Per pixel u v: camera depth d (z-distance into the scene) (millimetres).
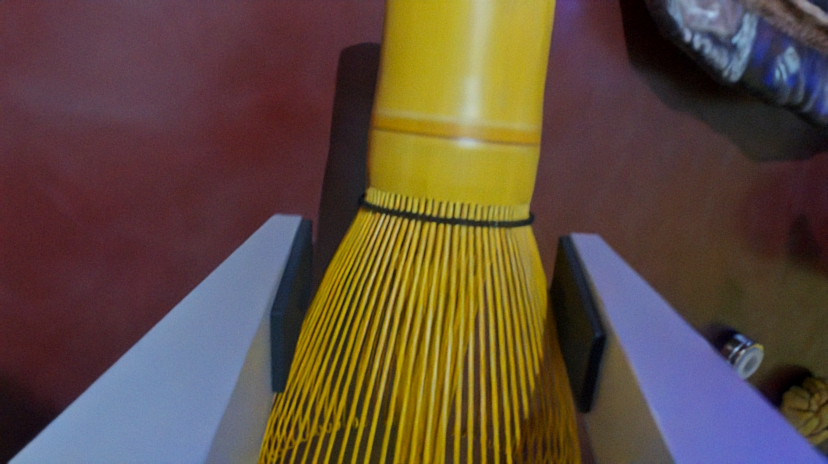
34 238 160
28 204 157
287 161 179
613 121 217
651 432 88
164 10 156
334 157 183
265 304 106
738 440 84
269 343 110
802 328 292
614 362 104
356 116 182
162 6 155
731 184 247
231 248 180
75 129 156
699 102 229
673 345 102
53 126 154
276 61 169
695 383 94
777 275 274
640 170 228
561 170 215
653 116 223
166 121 164
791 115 248
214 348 95
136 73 158
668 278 250
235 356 93
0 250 158
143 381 88
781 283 277
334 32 173
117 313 173
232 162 173
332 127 180
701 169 239
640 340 103
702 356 100
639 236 237
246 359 94
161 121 163
